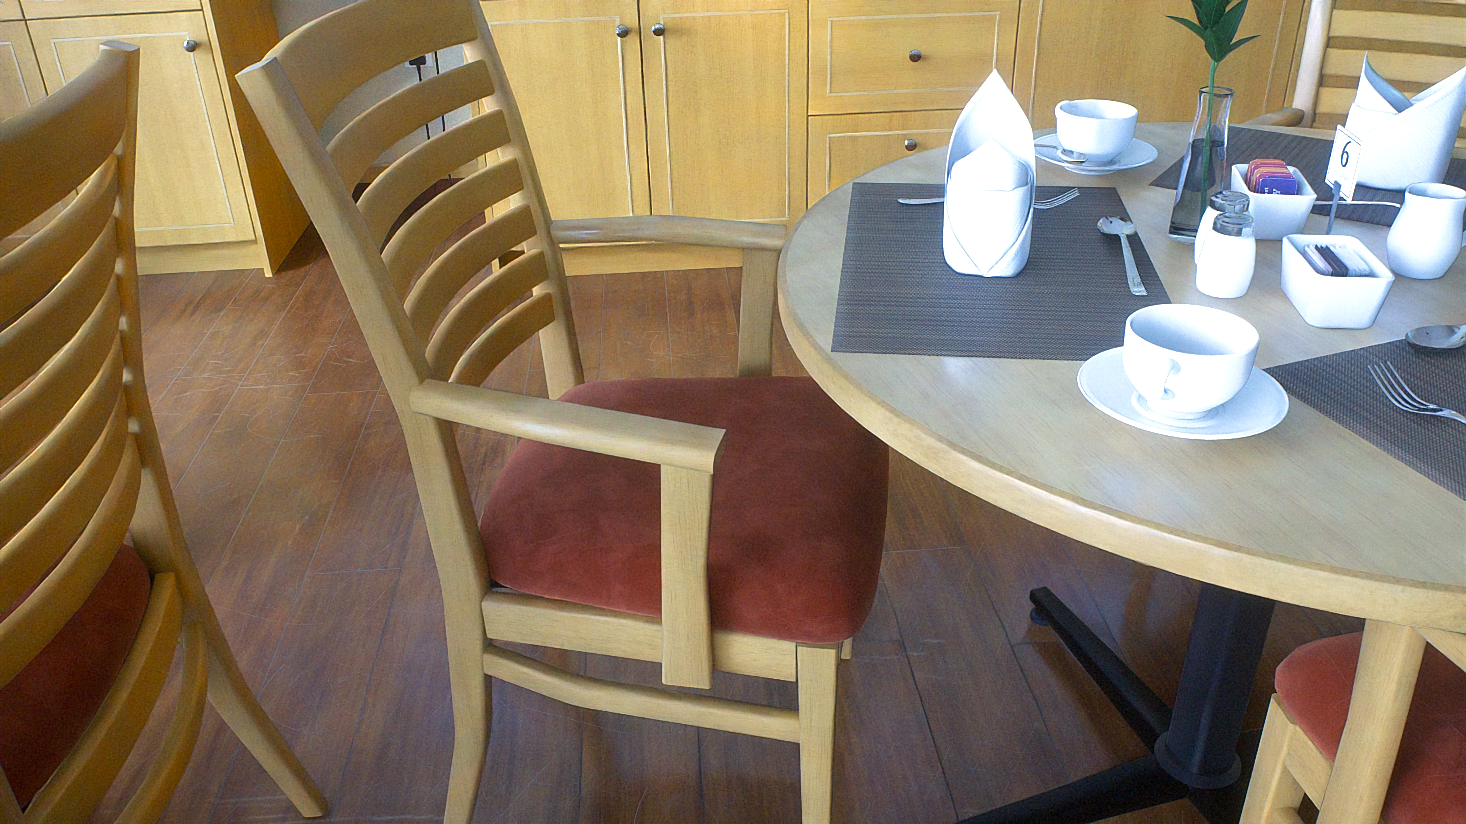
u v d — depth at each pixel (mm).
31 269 830
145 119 2844
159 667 1152
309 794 1446
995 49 2743
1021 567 1886
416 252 1172
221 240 3011
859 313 1035
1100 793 1392
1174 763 1411
